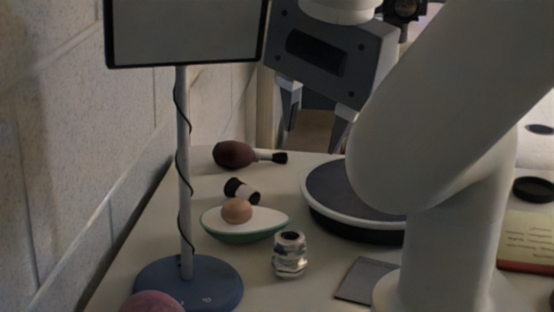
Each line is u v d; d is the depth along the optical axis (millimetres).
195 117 1271
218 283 749
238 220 835
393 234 850
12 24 556
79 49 704
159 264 779
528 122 3425
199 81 1280
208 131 1397
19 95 580
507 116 399
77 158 723
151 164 1006
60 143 676
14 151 587
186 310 707
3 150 560
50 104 645
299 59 654
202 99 1318
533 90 383
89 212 769
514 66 378
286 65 667
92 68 745
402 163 447
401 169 450
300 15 633
